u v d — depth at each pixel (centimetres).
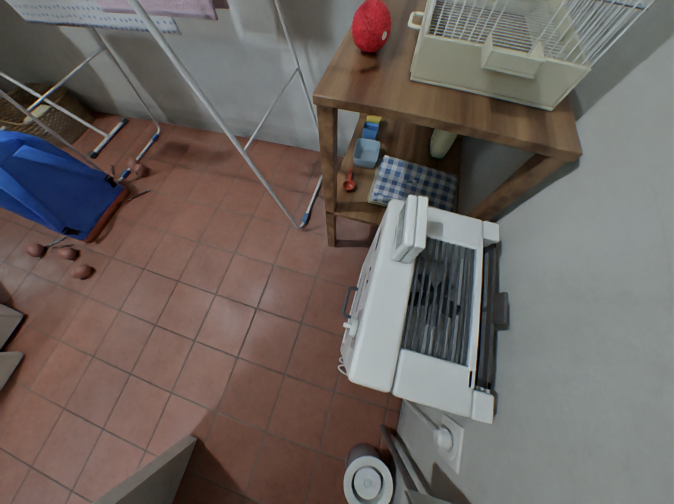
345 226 97.4
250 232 96.8
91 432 68.7
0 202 65.8
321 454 67.0
